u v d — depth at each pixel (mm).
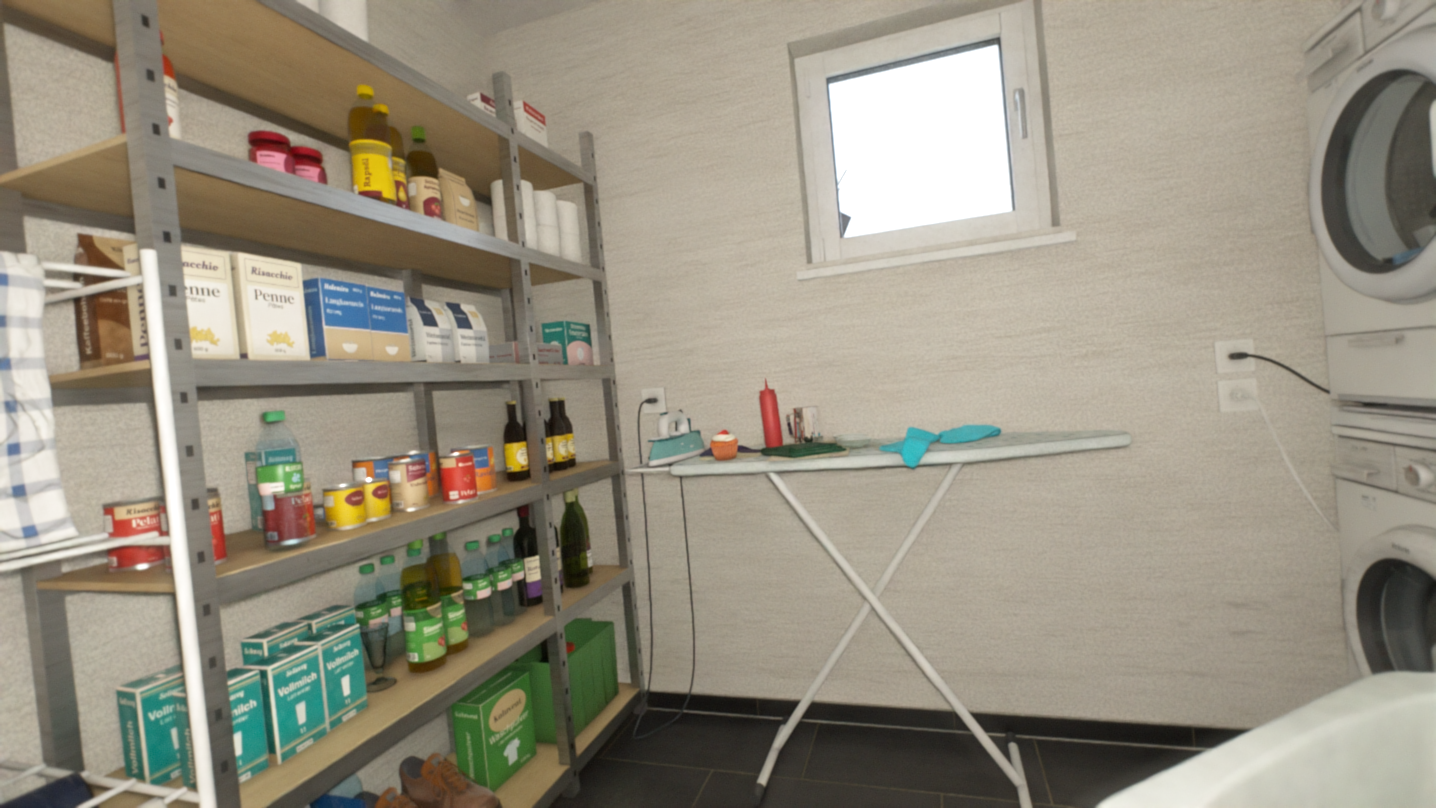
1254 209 1574
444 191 1589
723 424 2031
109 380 999
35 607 990
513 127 1687
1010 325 1758
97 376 927
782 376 1964
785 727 1791
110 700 1102
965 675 1837
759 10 1934
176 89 1004
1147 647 1690
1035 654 1776
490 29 2201
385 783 1618
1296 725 301
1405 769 311
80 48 1123
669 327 2073
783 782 1682
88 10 1064
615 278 2125
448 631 1460
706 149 2007
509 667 1810
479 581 1572
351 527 1224
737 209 1984
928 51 1874
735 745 1878
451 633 1463
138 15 870
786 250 1942
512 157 1672
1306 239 1544
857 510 1912
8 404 659
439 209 1518
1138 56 1635
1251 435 1597
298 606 1439
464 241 1469
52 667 999
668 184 2052
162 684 1035
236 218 1234
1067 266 1708
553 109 2169
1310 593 1573
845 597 1935
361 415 1642
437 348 1489
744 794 1647
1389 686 327
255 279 1083
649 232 2080
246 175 997
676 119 2033
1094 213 1682
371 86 1395
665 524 2110
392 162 1390
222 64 1258
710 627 2076
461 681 1346
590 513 2196
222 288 1040
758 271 1973
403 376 1265
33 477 677
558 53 2153
